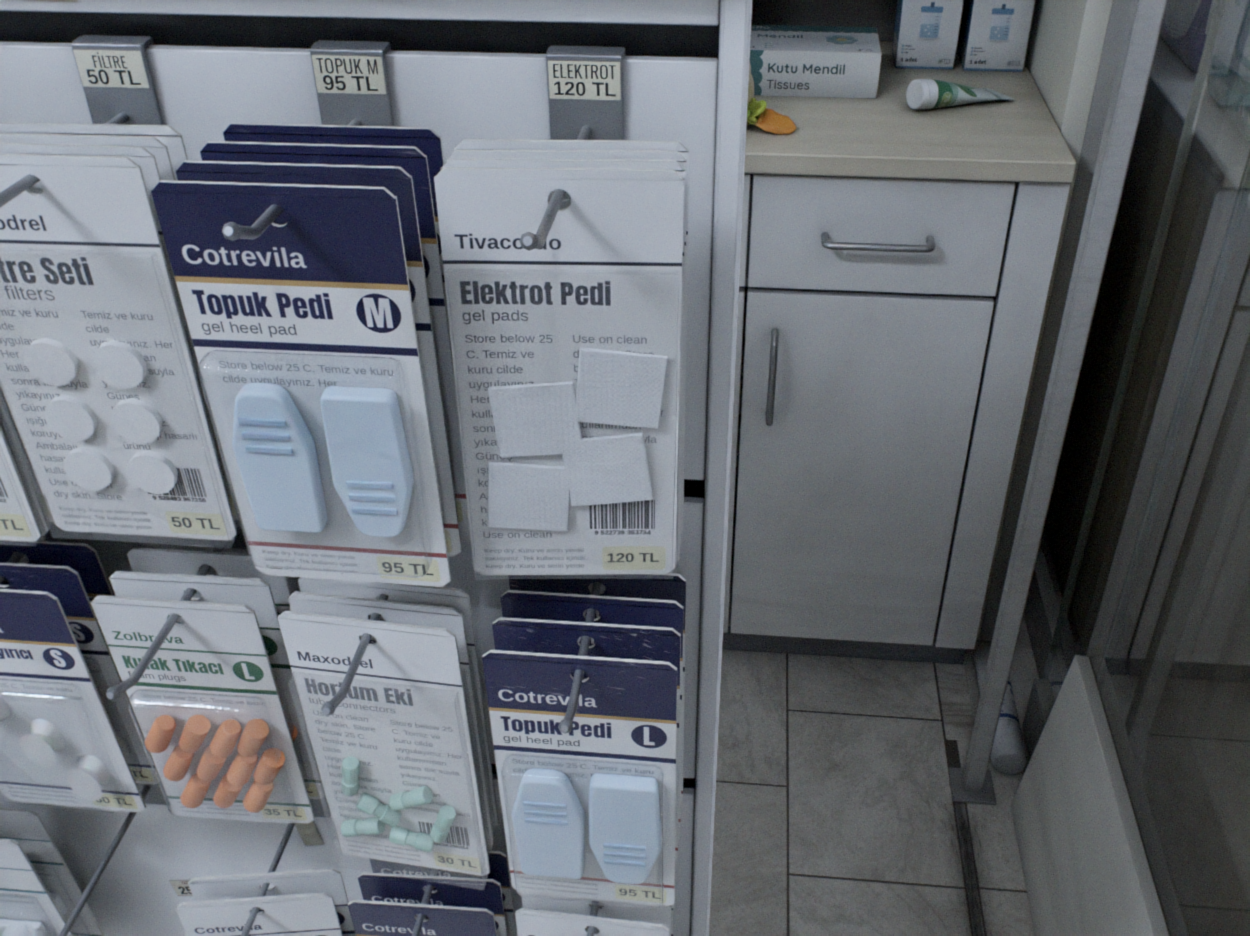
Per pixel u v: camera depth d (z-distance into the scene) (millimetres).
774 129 1505
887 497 1744
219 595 625
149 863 868
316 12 511
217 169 464
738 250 551
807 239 1531
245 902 728
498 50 530
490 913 721
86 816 844
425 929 738
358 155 481
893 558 1806
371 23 529
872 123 1539
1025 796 1688
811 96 1621
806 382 1649
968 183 1470
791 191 1497
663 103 519
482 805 692
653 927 712
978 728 1693
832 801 1759
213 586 621
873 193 1488
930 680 1953
